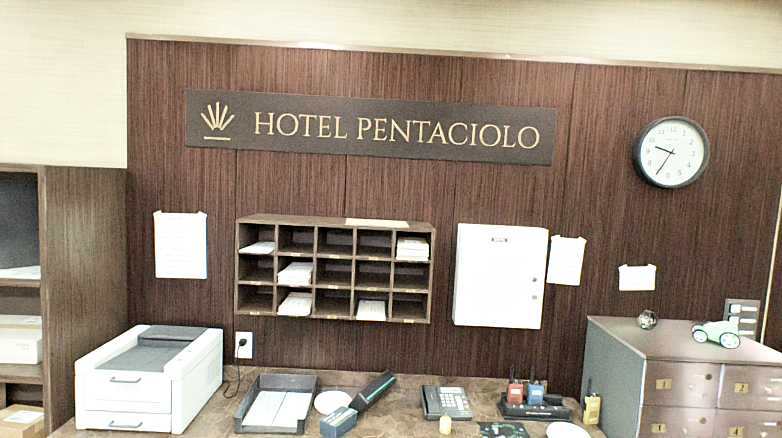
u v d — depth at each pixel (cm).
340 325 191.9
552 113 182.7
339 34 182.1
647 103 183.2
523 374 194.2
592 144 184.7
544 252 180.3
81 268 161.8
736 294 191.0
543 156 184.3
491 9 181.3
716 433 151.2
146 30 181.7
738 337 157.1
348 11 181.2
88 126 185.4
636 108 183.3
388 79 181.9
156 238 187.9
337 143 183.6
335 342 192.6
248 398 172.4
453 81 182.1
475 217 187.5
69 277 155.8
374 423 166.5
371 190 186.3
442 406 176.0
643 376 149.8
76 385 150.8
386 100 182.0
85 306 165.0
